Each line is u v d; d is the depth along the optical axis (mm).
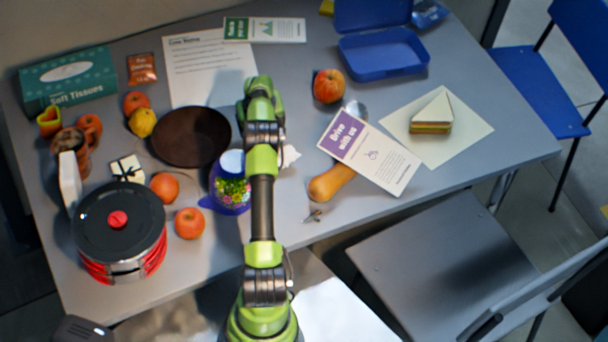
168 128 1541
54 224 1402
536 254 2572
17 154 1450
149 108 1556
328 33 1813
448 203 2008
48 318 2052
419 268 1896
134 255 1308
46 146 1477
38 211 1405
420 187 1654
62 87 1482
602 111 2989
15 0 1434
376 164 1581
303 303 1588
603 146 2894
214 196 1461
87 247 1291
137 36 1674
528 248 2575
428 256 1918
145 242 1325
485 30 2585
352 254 1868
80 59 1527
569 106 2298
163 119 1523
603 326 2470
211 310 1529
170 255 1437
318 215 1560
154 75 1613
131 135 1540
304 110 1679
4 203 1943
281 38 1755
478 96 1827
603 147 2891
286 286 1253
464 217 2000
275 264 1254
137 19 1711
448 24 1931
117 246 1313
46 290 2087
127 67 1623
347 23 1766
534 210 2657
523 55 2360
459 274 1916
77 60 1524
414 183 1656
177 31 1708
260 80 1382
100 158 1496
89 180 1466
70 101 1520
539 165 2761
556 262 2577
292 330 1400
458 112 1784
